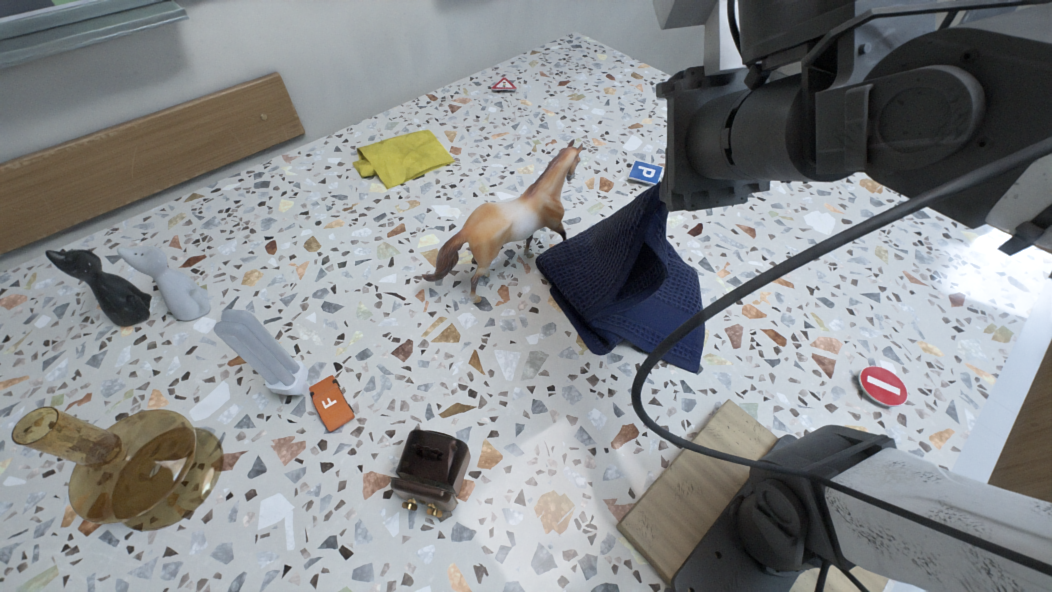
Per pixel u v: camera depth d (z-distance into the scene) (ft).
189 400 1.563
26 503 1.359
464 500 1.377
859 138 0.560
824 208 2.194
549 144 2.488
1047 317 1.826
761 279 0.462
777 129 0.710
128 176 2.359
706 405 1.572
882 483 0.813
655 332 1.689
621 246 1.595
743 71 0.995
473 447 1.475
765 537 1.053
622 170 2.356
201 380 1.609
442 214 2.141
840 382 1.630
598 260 1.760
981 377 1.648
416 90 3.258
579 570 1.269
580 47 3.191
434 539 1.312
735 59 0.925
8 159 2.047
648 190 1.439
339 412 1.486
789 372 1.653
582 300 1.706
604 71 2.987
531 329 1.754
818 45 0.613
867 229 0.422
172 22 1.917
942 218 2.160
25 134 2.032
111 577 1.247
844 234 0.430
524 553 1.293
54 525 1.324
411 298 1.839
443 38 3.137
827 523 0.884
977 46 0.460
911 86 0.504
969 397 1.600
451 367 1.651
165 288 1.637
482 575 1.259
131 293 1.711
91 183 2.271
